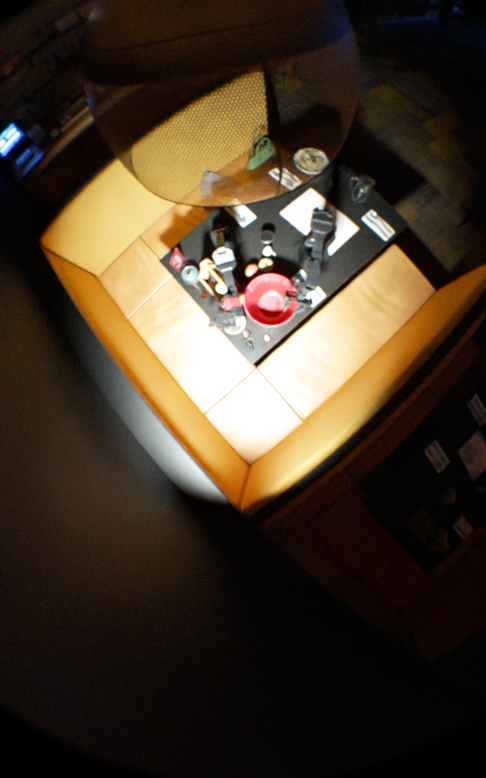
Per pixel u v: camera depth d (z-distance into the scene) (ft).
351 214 5.051
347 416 3.925
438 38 6.917
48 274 4.099
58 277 4.071
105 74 0.813
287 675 1.945
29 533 1.466
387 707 1.950
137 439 3.832
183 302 6.380
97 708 0.698
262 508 3.735
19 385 2.436
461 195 7.011
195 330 6.332
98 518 2.190
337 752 0.970
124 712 0.776
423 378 3.514
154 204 5.883
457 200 7.032
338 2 0.598
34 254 4.163
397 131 7.281
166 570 2.328
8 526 1.349
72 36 3.408
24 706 0.412
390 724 1.562
